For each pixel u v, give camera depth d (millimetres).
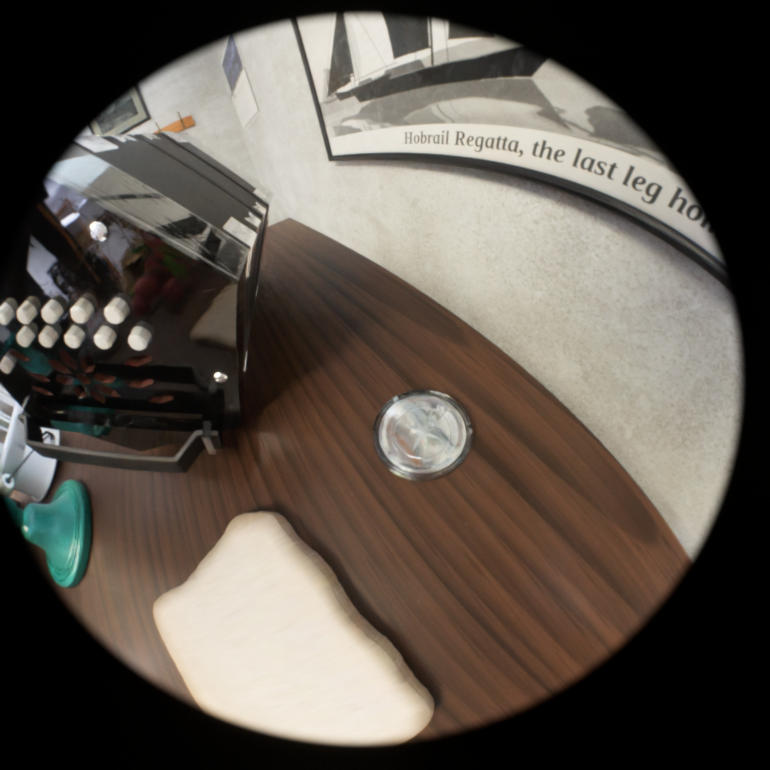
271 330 183
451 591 74
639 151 60
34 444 56
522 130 126
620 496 75
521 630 56
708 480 93
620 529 66
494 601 67
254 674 50
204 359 89
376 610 73
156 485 120
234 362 95
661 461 156
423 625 67
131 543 96
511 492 92
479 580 74
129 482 123
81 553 82
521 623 58
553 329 251
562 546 72
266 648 59
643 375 160
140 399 96
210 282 66
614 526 68
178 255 55
